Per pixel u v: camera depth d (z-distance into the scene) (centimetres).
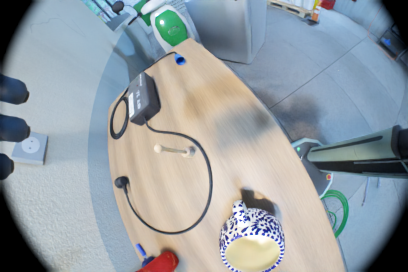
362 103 58.5
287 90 100.2
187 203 20.1
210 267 13.3
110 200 25.0
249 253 11.0
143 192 24.1
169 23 71.7
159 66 37.7
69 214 10.8
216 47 119.5
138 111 25.5
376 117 45.6
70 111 23.7
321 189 47.9
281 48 116.9
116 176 29.3
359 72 63.8
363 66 60.5
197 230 17.5
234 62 132.8
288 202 14.3
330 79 82.7
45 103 13.9
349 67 72.2
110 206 23.6
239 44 97.9
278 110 98.5
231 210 17.2
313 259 7.3
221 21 78.7
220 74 26.9
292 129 88.9
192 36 100.0
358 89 63.1
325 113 78.7
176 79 31.5
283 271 8.5
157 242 18.5
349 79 70.8
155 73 37.0
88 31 39.4
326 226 9.3
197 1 65.2
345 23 80.7
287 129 90.7
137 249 18.9
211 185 19.3
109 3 104.8
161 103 30.5
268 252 9.5
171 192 21.8
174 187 22.0
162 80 33.8
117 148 32.6
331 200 53.7
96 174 25.6
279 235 8.1
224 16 71.9
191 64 31.6
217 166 20.7
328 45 91.1
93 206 18.5
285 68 107.4
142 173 25.8
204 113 24.9
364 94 58.0
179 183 21.9
